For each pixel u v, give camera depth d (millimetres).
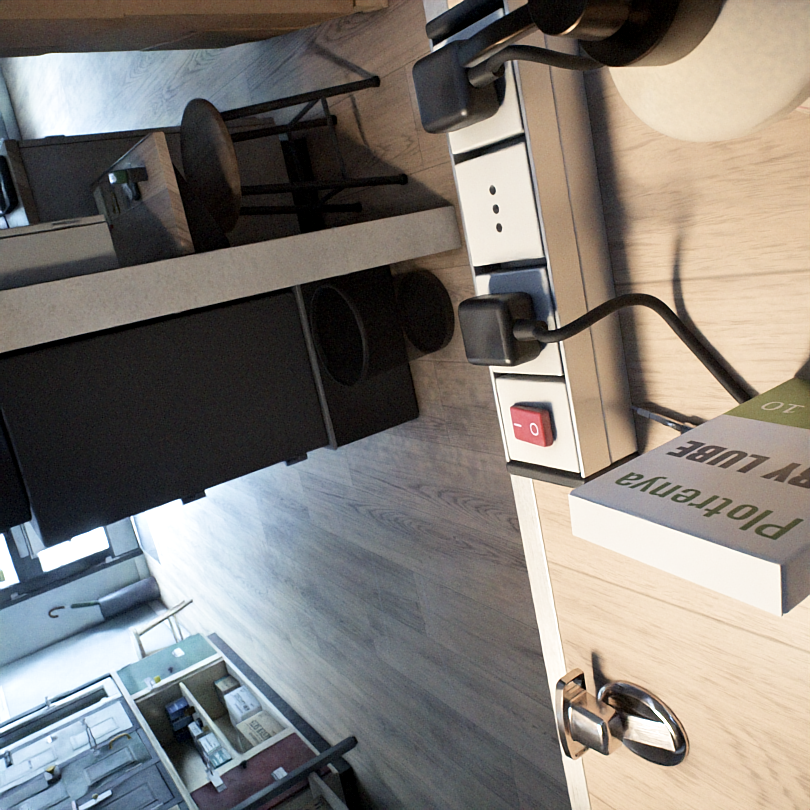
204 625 5387
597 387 383
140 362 1708
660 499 232
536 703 2074
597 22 154
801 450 249
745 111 179
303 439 1950
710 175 327
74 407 1634
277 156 2194
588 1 148
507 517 1940
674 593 413
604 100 361
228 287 1466
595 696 497
